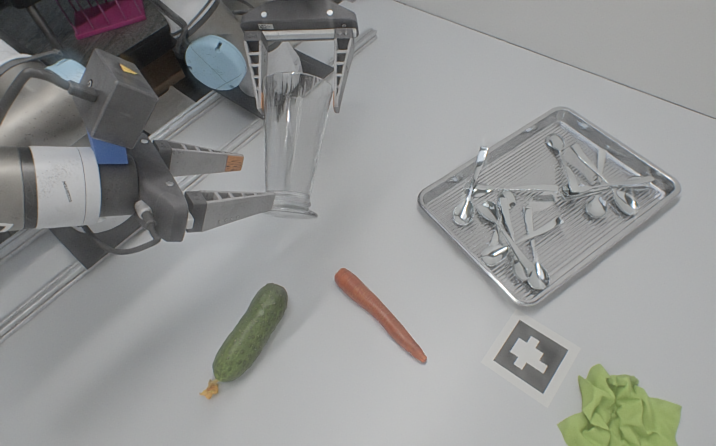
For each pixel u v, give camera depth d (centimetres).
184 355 65.7
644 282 65.6
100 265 75.7
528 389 58.9
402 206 76.9
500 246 69.4
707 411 55.7
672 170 76.0
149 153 42.5
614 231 70.4
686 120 81.8
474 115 87.2
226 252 74.9
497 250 69.3
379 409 59.2
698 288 64.3
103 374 65.2
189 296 71.0
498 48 97.7
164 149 45.5
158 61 194.7
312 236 75.1
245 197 43.7
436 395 59.5
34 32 178.5
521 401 58.2
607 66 87.9
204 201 40.4
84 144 68.5
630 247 68.8
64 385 64.8
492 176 78.5
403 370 61.7
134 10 177.4
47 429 61.6
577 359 60.4
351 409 59.5
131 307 70.8
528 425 56.6
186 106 193.9
